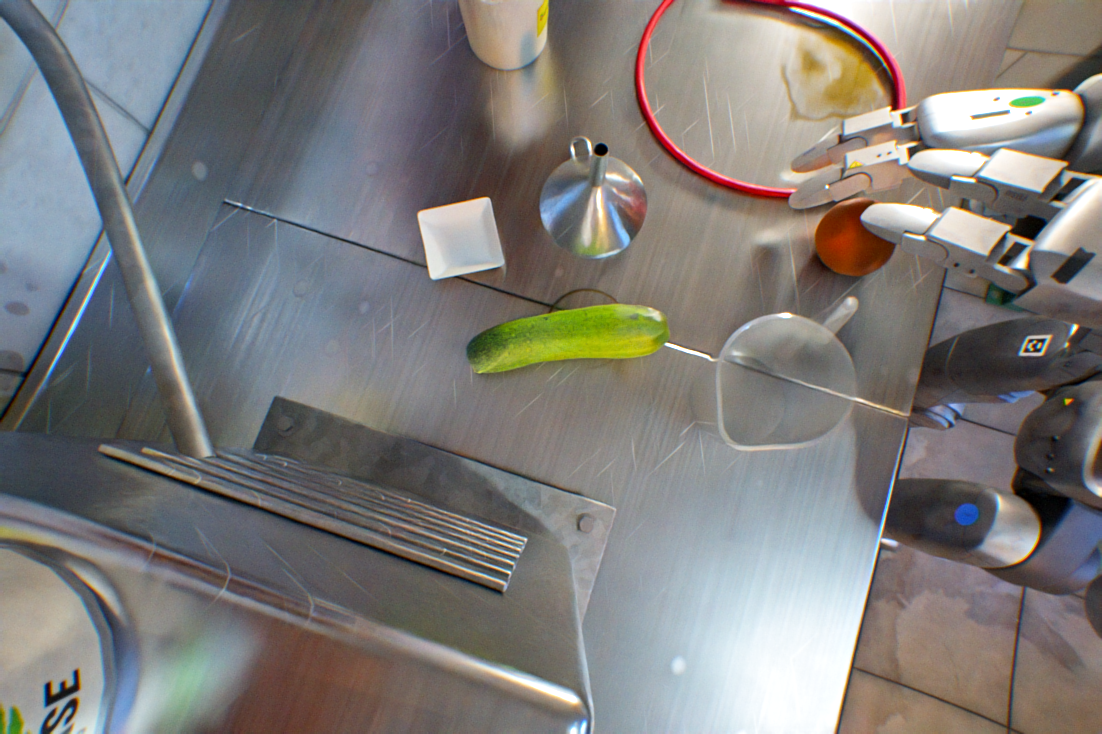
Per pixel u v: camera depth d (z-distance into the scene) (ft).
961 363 2.677
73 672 0.469
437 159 1.817
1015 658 4.236
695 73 1.856
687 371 1.693
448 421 1.677
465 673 0.511
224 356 1.719
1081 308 1.118
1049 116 1.345
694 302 1.729
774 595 1.586
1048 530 2.118
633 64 1.864
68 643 0.472
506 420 1.676
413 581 0.704
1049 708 4.186
